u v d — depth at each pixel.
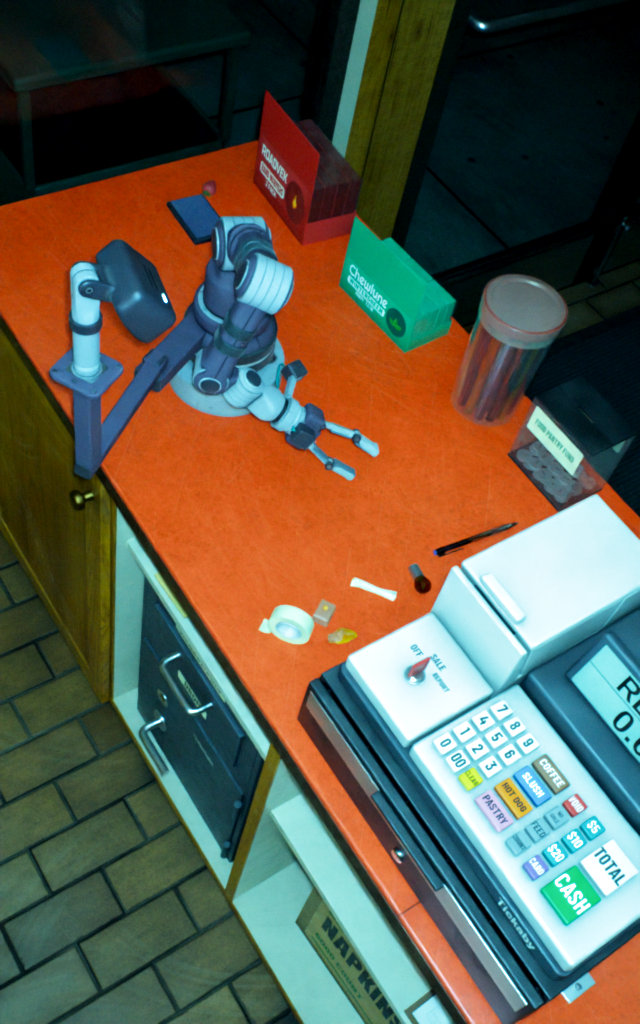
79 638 2.095
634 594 1.204
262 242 1.295
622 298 3.299
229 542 1.431
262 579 1.405
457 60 2.206
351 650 1.364
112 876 2.048
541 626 1.138
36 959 1.942
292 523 1.465
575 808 1.110
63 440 1.640
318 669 1.340
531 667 1.189
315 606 1.393
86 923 1.991
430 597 1.430
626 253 3.305
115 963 1.959
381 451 1.567
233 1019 1.936
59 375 1.153
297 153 1.715
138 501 1.446
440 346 1.716
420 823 1.203
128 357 1.595
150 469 1.481
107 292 1.064
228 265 1.385
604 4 2.216
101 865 2.057
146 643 1.860
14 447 1.935
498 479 1.571
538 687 1.174
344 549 1.454
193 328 1.477
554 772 1.130
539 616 1.145
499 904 1.088
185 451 1.509
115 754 2.191
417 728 1.144
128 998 1.928
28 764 2.150
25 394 1.726
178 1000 1.939
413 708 1.158
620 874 1.076
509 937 1.078
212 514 1.453
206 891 2.060
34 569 2.206
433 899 1.150
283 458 1.530
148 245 1.745
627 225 3.109
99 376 1.161
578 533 1.220
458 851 1.122
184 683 1.746
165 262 1.728
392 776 1.161
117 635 1.928
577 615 1.153
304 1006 1.855
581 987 1.159
